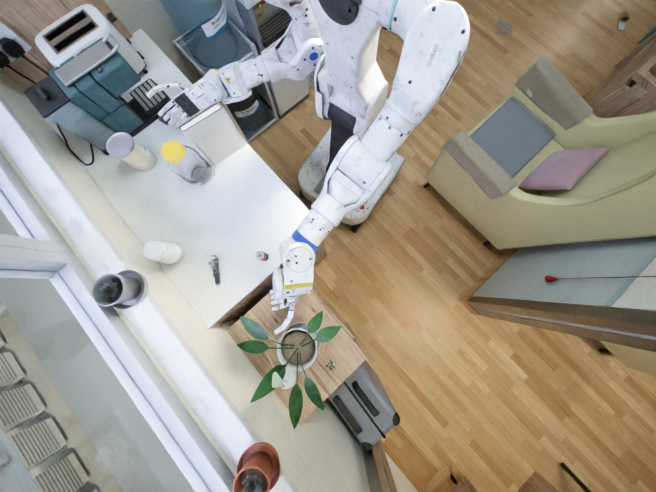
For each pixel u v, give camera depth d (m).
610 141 1.308
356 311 1.745
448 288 1.764
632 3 2.167
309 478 0.728
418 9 0.434
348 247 1.824
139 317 0.664
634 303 0.778
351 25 0.532
